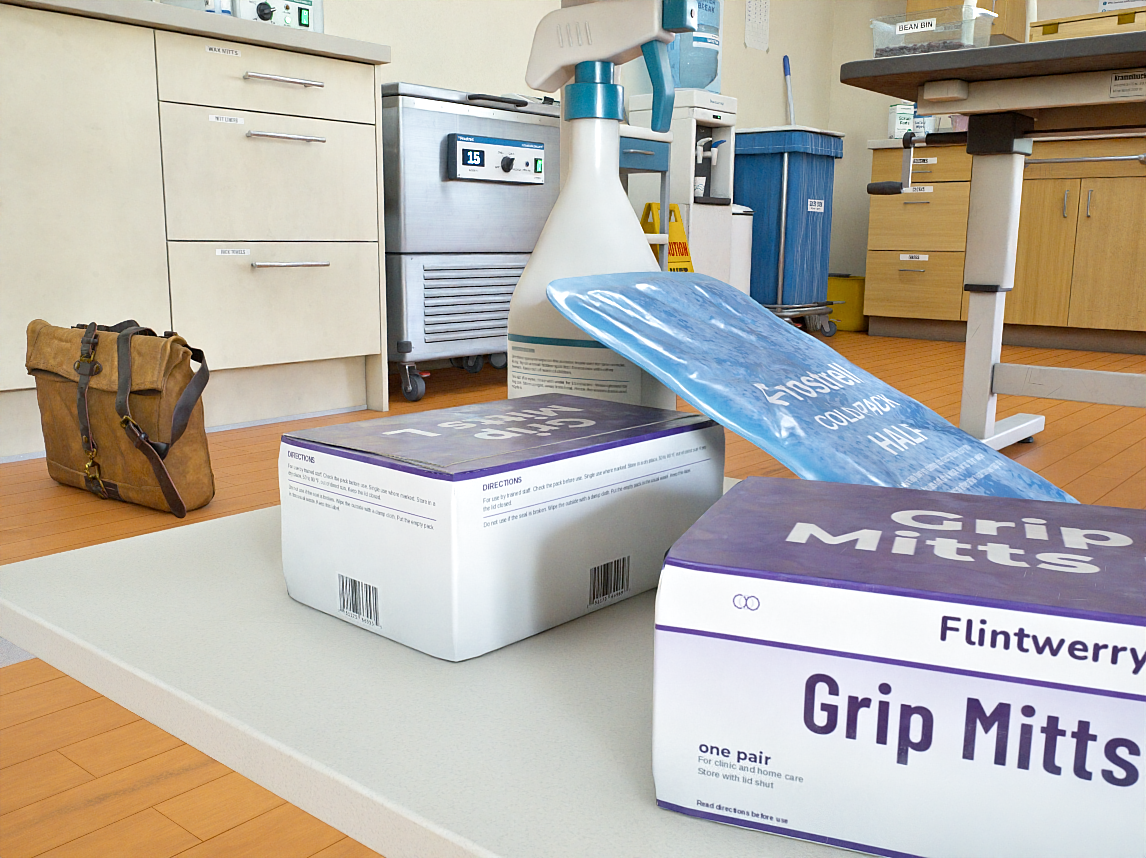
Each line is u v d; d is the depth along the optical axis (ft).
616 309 1.606
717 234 13.778
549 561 1.311
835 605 0.825
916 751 0.819
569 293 1.591
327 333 8.398
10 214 6.462
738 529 0.965
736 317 1.824
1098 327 14.244
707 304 1.796
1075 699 0.770
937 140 6.946
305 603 1.408
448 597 1.206
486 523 1.222
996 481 1.581
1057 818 0.789
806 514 1.021
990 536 0.950
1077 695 0.769
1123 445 7.802
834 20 18.059
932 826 0.826
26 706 3.325
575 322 1.520
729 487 2.110
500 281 9.992
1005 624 0.780
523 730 1.062
